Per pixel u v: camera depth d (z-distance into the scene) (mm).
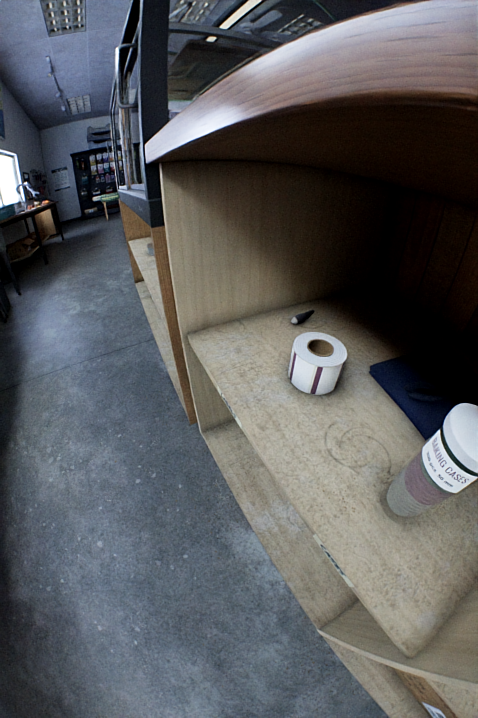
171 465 825
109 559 554
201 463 838
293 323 601
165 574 546
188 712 229
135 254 1270
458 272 523
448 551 211
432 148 76
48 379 1109
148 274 1022
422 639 133
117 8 1004
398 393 408
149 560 572
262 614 474
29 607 359
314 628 435
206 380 681
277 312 639
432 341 568
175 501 725
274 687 303
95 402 1019
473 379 437
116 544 593
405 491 236
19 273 2568
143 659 340
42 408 963
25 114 2697
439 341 570
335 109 61
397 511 255
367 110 55
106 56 2049
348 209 561
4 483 657
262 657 376
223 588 530
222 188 400
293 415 394
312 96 61
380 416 390
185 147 181
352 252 663
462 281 521
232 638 419
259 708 250
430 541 228
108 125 4529
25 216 2207
